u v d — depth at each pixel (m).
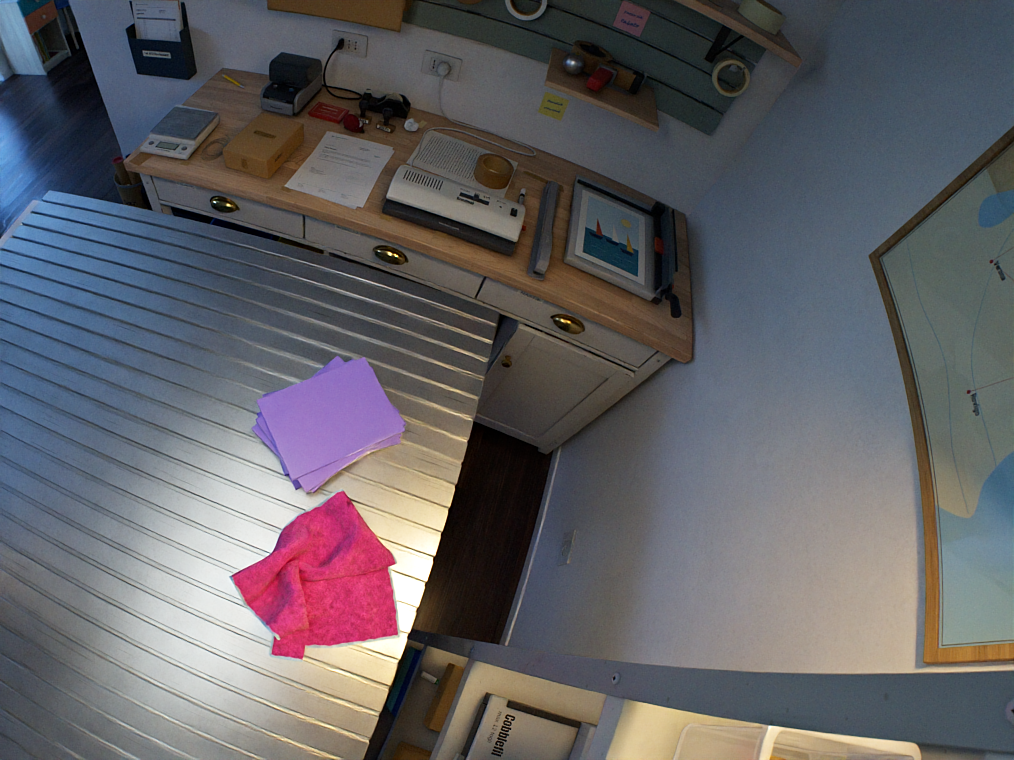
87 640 0.764
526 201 1.218
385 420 0.886
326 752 0.703
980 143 0.263
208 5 1.268
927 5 0.303
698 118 0.959
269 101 1.313
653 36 0.843
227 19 1.301
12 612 0.775
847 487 0.473
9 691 0.717
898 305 0.424
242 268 1.079
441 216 1.138
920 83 0.353
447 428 0.930
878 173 0.472
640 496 1.103
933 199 0.349
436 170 1.254
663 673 0.317
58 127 2.757
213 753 0.697
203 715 0.722
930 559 0.295
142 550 0.831
